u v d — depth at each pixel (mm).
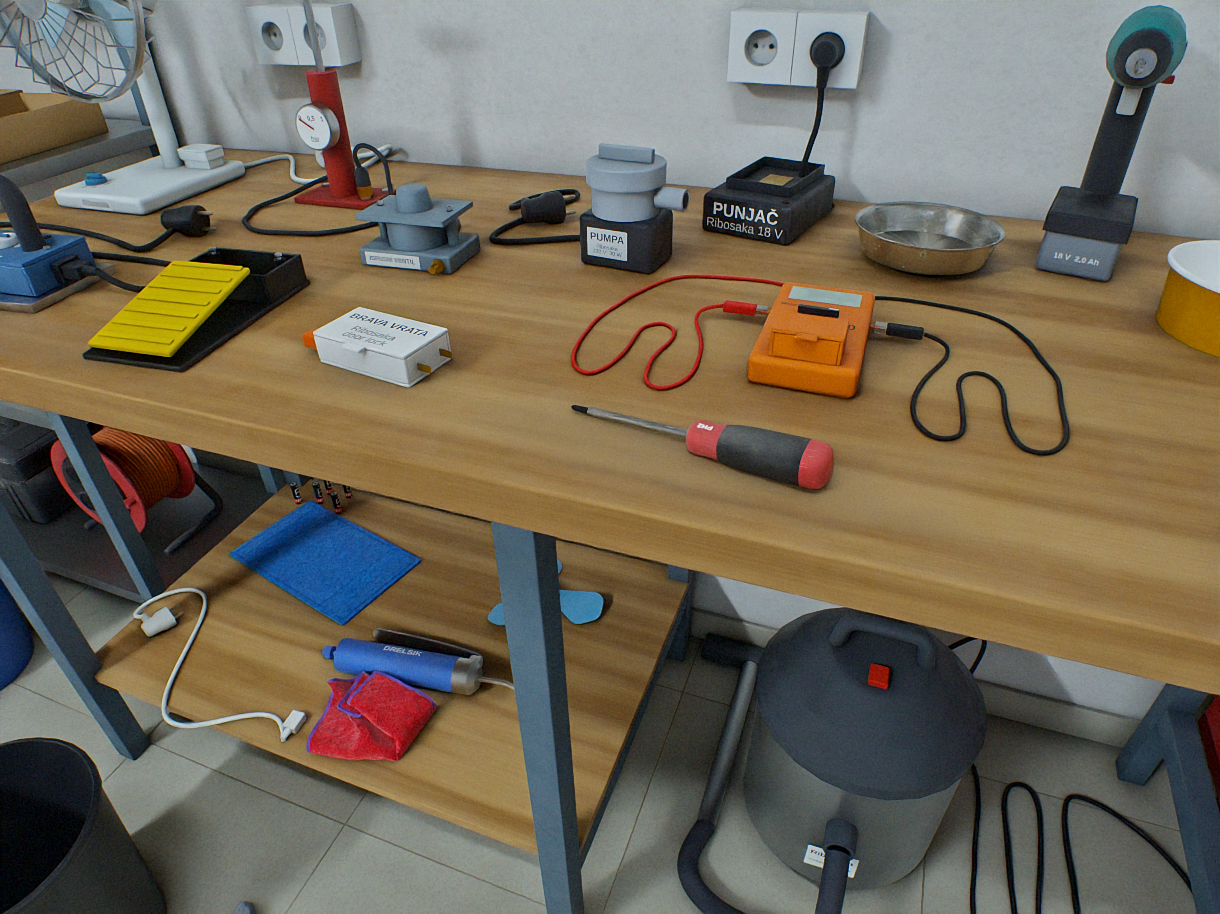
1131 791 1263
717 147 1017
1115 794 1260
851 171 974
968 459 523
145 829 1243
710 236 886
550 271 809
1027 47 833
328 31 1065
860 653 1013
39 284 761
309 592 1376
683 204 770
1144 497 486
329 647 1228
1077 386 600
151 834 1236
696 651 1533
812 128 962
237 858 1203
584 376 625
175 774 1325
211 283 703
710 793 1251
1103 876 1151
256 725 1153
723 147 1014
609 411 581
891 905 1129
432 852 1210
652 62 985
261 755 1355
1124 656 414
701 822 1216
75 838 1129
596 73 1018
